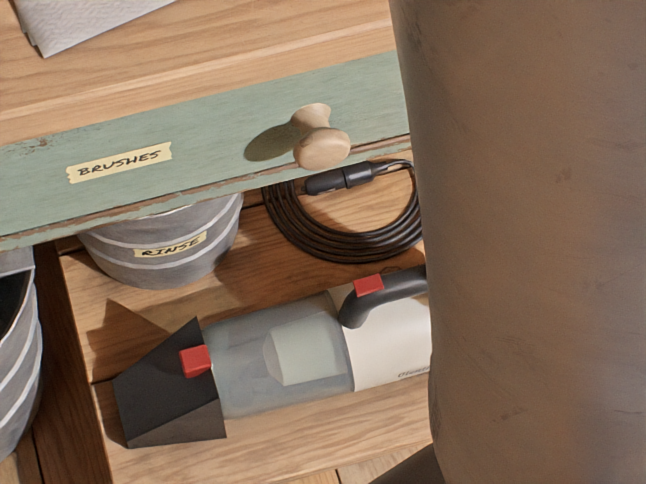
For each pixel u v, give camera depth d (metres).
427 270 0.321
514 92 0.225
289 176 0.988
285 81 0.891
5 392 1.502
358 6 0.843
